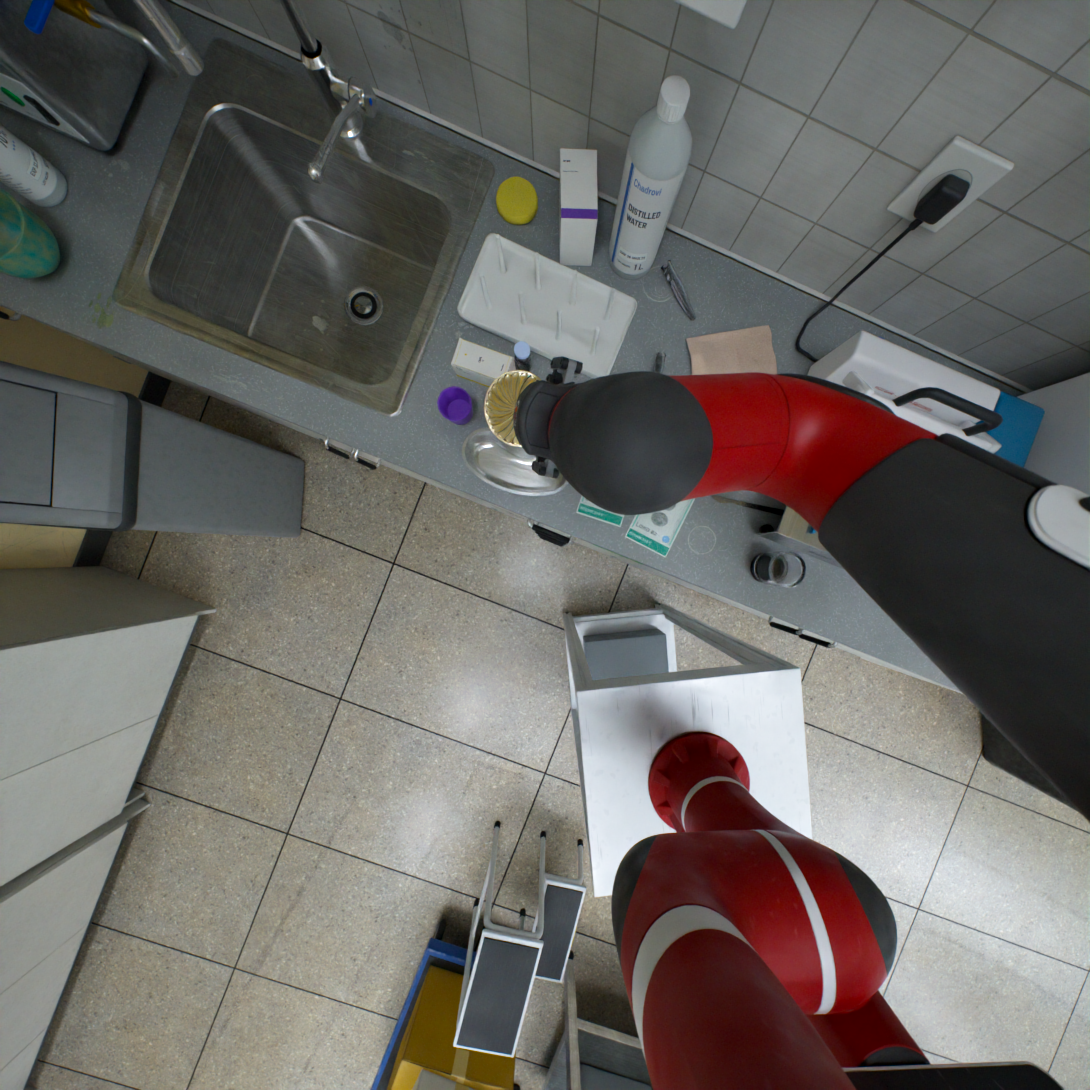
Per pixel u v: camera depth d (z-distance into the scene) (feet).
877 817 5.353
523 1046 5.179
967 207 1.509
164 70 1.925
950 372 1.755
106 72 1.766
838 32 1.214
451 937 5.093
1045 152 1.291
